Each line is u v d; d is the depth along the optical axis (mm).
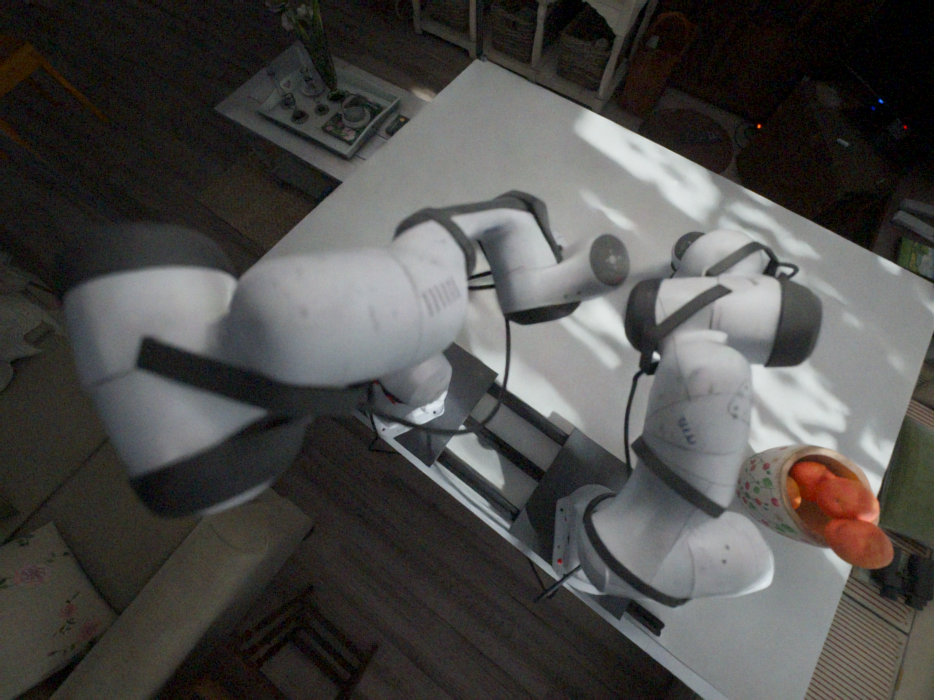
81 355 214
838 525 617
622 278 447
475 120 1243
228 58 2485
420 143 1210
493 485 857
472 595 1431
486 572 1457
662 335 424
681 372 381
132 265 218
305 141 1562
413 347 277
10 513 1122
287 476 1583
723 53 2064
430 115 1252
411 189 1147
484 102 1271
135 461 218
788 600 775
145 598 905
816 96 1661
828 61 1846
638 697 1320
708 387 364
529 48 2213
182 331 225
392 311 251
